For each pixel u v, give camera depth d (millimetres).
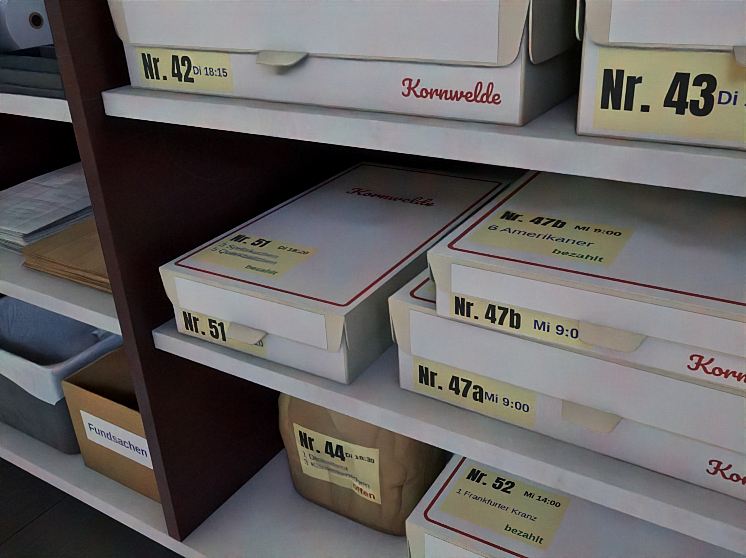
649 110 350
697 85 335
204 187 659
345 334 527
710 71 330
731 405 397
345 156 844
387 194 739
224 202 685
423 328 498
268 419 816
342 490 735
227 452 764
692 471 431
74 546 890
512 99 390
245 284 566
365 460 690
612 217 491
